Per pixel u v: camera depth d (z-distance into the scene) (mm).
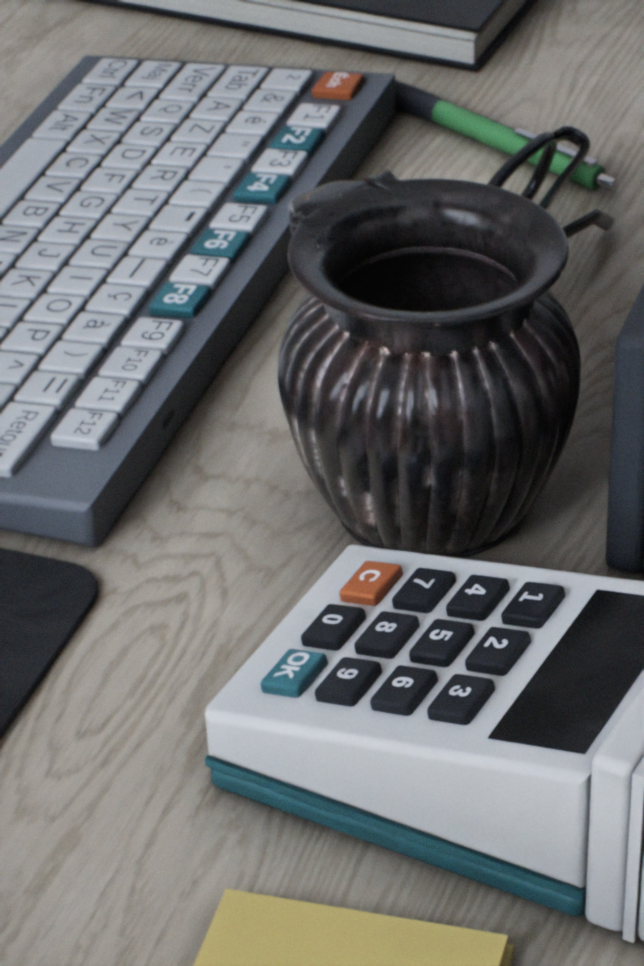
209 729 658
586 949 633
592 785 604
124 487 768
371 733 634
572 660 645
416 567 697
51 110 960
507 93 994
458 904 644
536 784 612
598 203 927
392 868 654
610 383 833
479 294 776
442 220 744
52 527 752
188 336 817
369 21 1013
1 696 699
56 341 818
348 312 690
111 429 774
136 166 910
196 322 824
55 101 966
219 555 756
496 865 638
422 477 716
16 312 831
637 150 959
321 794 654
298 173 903
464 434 709
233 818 667
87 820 665
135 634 726
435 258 762
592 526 771
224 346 833
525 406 714
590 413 819
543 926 639
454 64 1008
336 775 645
